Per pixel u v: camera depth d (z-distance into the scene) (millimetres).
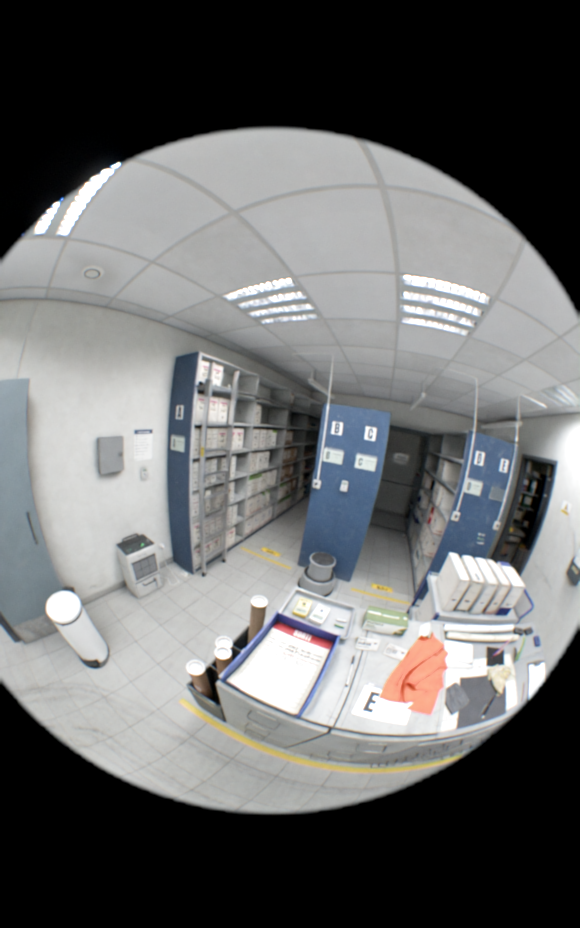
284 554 2928
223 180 197
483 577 781
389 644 558
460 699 220
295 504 4832
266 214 423
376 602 1992
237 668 501
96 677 642
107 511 1563
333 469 2294
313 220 438
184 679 972
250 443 2780
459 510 1654
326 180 184
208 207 350
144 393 1690
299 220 450
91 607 1288
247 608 1874
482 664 335
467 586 801
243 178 197
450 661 459
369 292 924
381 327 1341
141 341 1480
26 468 739
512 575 670
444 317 862
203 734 535
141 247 516
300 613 767
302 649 598
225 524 2436
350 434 2150
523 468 1750
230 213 407
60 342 831
